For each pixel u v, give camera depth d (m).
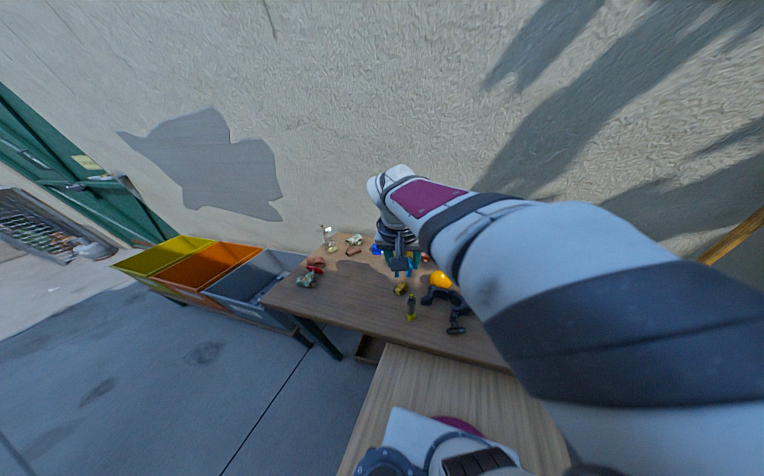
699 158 0.402
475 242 0.063
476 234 0.069
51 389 1.098
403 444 0.293
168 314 1.492
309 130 0.607
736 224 0.462
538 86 0.395
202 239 1.382
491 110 0.444
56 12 0.575
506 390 0.468
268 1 0.423
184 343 1.274
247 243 1.310
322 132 0.599
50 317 1.563
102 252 2.231
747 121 0.351
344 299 0.562
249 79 0.551
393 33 0.402
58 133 1.144
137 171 1.070
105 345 1.308
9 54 0.743
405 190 0.161
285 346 1.202
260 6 0.433
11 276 2.117
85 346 1.314
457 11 0.358
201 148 0.798
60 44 0.648
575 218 0.053
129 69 0.639
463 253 0.072
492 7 0.343
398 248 0.256
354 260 0.713
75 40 0.622
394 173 0.209
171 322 1.426
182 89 0.634
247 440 0.854
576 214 0.054
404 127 0.522
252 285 1.151
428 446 0.290
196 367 1.138
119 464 0.823
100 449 0.868
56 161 1.411
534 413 0.430
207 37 0.507
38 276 2.075
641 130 0.397
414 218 0.119
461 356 0.410
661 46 0.322
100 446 0.876
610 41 0.333
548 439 0.395
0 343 1.389
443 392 0.475
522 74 0.390
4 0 0.596
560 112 0.413
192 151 0.826
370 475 0.214
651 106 0.371
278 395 0.987
